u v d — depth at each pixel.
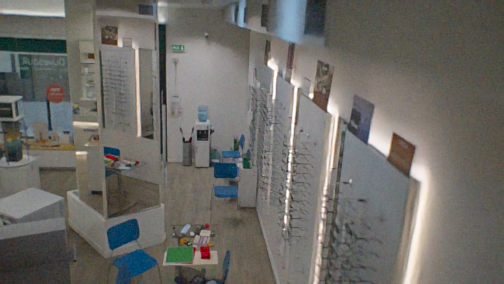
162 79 8.467
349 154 2.441
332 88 3.045
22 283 3.827
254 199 6.976
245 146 8.969
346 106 2.745
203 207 6.940
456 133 1.556
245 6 4.072
